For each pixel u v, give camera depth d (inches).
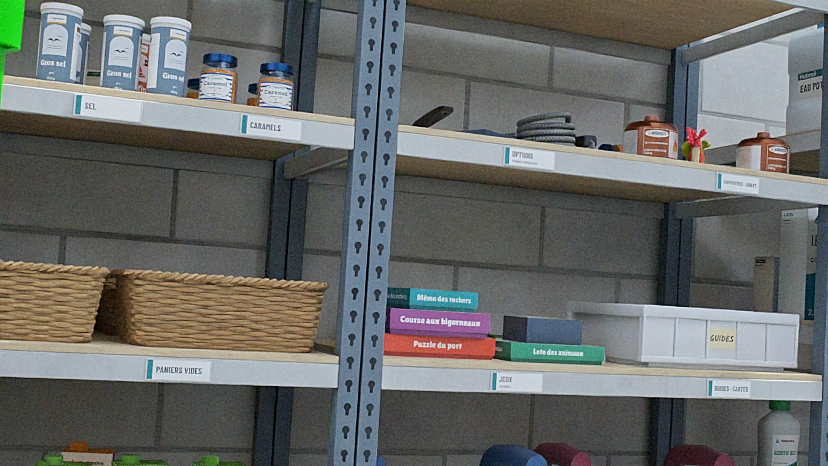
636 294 104.43
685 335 79.90
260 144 80.58
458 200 97.86
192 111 65.00
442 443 96.33
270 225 89.51
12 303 62.41
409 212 96.04
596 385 74.51
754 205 92.52
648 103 105.92
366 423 68.16
